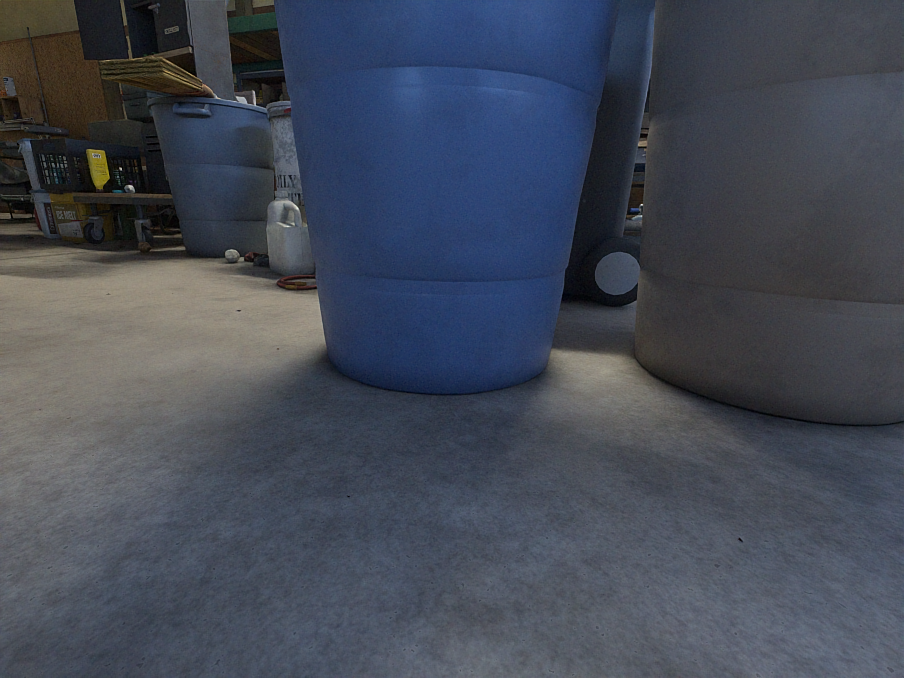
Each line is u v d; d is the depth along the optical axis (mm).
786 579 337
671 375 709
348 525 382
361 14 480
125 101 2541
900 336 534
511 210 562
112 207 2765
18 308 1069
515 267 598
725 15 533
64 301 1152
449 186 534
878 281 514
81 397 607
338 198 582
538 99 523
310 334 927
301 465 467
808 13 470
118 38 2536
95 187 2559
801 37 479
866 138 473
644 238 757
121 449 485
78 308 1085
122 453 478
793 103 499
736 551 364
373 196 553
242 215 2079
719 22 541
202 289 1354
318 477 447
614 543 370
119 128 3836
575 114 572
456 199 540
